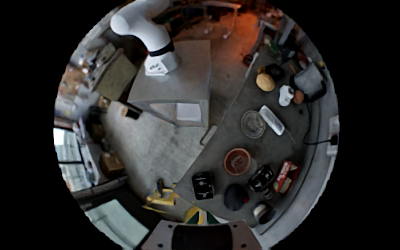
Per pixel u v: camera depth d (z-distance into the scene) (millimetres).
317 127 205
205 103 409
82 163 705
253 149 306
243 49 1435
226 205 253
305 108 289
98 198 515
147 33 196
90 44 484
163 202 792
